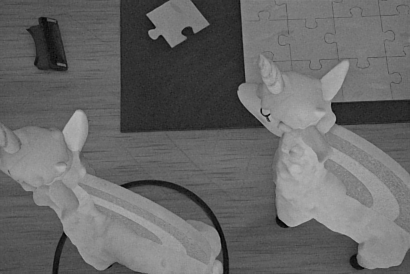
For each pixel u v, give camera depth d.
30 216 0.469
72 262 0.457
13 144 0.314
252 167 0.482
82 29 0.522
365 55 0.507
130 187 0.473
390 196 0.367
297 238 0.464
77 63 0.512
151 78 0.502
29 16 0.526
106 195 0.332
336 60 0.505
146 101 0.495
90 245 0.386
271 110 0.328
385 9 0.521
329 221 0.402
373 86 0.498
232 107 0.494
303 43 0.511
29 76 0.507
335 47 0.509
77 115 0.316
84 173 0.328
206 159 0.484
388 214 0.389
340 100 0.494
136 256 0.387
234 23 0.519
